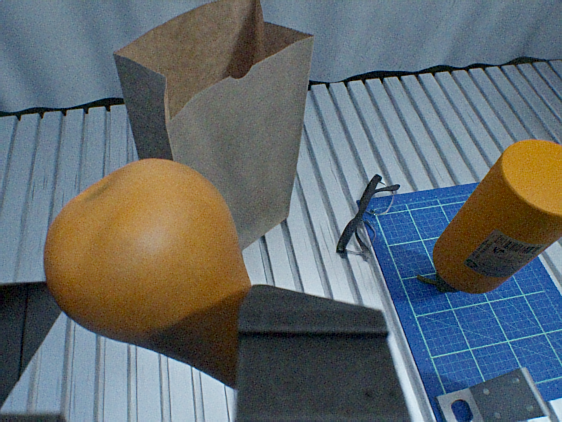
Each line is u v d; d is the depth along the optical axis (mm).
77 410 423
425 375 455
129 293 120
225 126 332
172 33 335
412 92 716
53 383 435
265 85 334
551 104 717
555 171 321
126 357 453
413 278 519
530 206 305
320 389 58
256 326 65
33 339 136
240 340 65
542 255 561
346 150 635
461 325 489
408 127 671
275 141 406
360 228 570
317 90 707
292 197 582
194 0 559
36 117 642
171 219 124
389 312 509
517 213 317
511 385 371
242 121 344
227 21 370
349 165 619
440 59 751
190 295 129
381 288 524
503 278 396
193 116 297
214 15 357
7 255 513
